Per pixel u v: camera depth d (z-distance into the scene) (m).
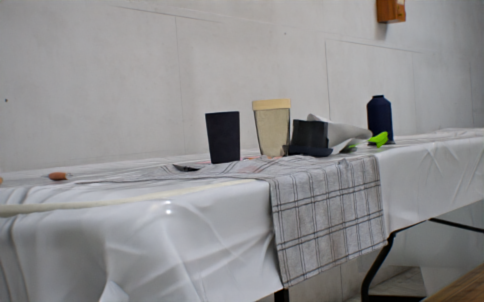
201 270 0.936
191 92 2.997
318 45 3.926
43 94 2.363
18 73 2.287
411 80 5.012
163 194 0.924
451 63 5.718
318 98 3.898
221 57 3.183
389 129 2.447
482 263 2.154
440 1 5.570
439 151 1.698
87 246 0.829
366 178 1.358
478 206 3.114
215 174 1.203
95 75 2.556
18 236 0.873
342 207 1.269
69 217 0.839
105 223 0.822
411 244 3.254
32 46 2.337
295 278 1.119
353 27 4.295
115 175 1.509
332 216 1.236
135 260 0.846
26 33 2.320
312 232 1.178
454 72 5.768
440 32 5.540
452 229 3.164
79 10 2.510
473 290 1.822
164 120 2.848
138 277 0.851
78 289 0.847
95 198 0.889
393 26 4.794
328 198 1.228
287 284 1.096
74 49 2.482
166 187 1.005
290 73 3.667
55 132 2.396
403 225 1.544
